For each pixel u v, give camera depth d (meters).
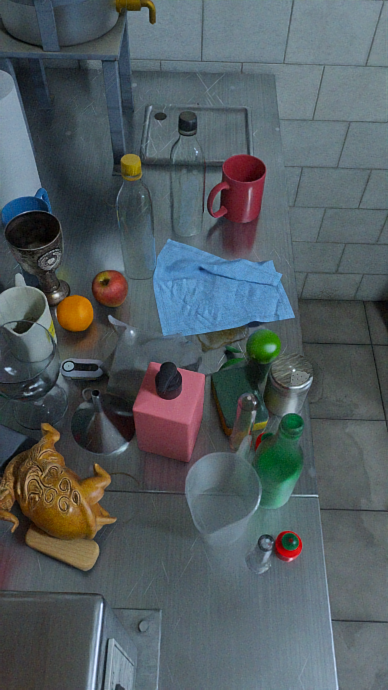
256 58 1.343
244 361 0.894
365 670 1.420
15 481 0.698
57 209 1.084
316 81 1.386
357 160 1.577
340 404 1.849
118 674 0.423
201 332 0.921
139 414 0.705
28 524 0.744
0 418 0.831
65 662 0.355
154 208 1.090
